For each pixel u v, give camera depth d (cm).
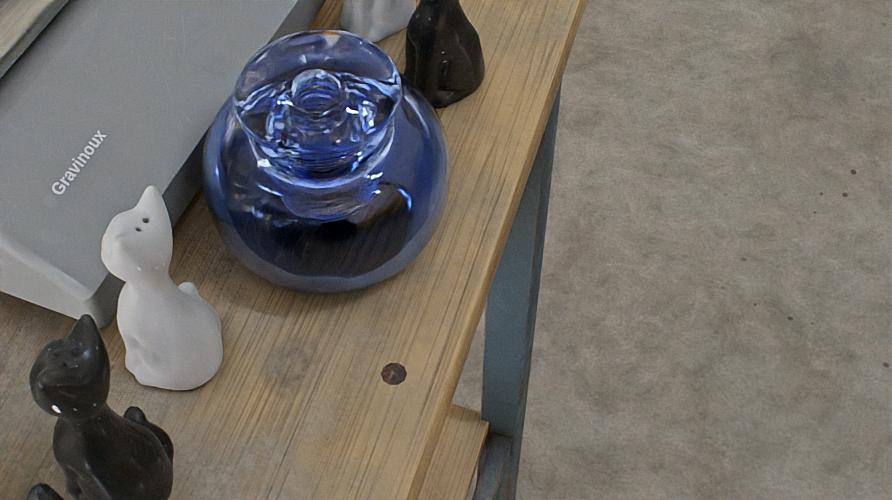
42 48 59.0
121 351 56.8
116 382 55.7
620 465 142.7
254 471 52.3
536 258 92.1
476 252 59.8
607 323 156.5
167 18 62.7
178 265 60.2
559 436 145.8
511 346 102.2
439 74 65.0
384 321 57.3
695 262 162.4
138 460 48.5
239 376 55.6
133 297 51.1
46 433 54.0
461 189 62.6
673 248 164.2
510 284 95.2
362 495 51.3
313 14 70.2
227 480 52.1
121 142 58.3
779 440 143.7
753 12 196.0
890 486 138.7
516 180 63.0
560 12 71.6
